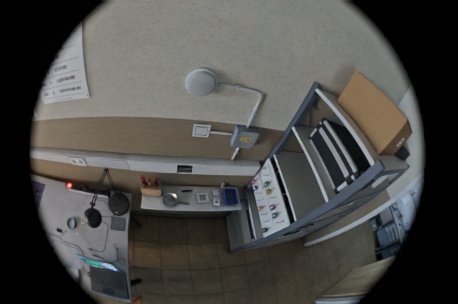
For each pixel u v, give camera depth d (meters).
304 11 0.340
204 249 1.591
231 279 1.405
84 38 0.271
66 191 0.826
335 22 0.350
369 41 0.374
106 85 0.473
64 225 0.650
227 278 1.406
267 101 0.686
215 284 1.327
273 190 0.905
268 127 0.819
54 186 0.778
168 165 0.871
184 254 1.490
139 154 0.832
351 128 0.431
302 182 0.860
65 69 0.317
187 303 1.087
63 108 0.455
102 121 0.605
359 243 1.977
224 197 1.182
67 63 0.303
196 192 1.156
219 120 0.743
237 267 1.522
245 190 1.337
